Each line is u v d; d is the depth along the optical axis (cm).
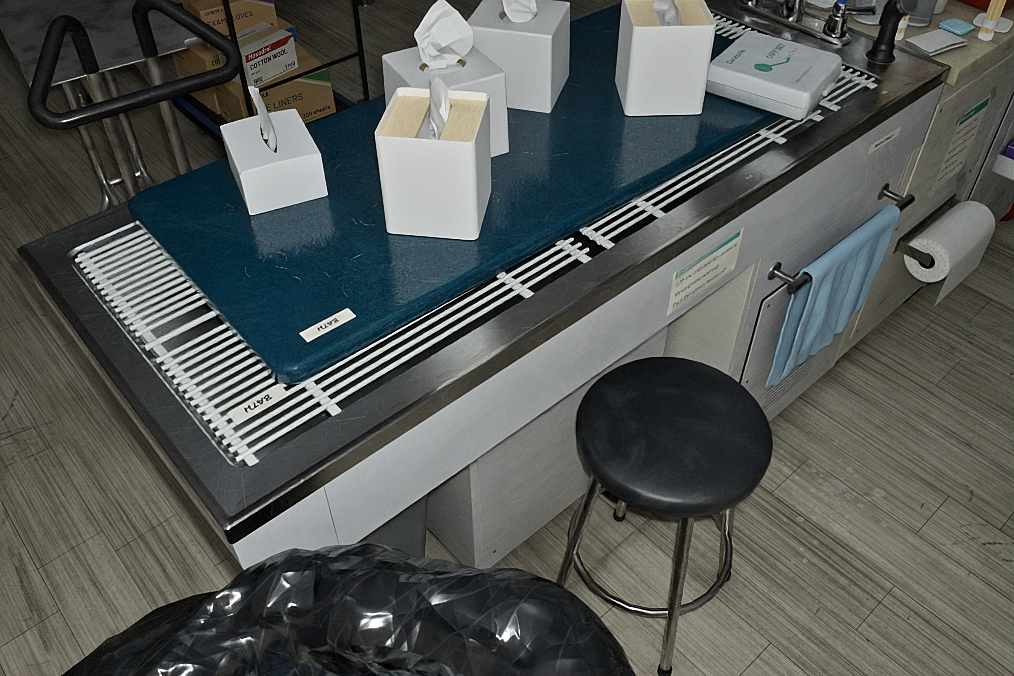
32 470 206.1
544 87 138.9
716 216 125.3
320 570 82.6
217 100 291.6
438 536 181.0
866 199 169.4
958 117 180.4
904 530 192.1
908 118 158.5
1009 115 206.8
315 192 123.8
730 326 159.7
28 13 182.6
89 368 230.9
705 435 141.2
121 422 217.0
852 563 186.2
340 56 362.6
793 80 138.3
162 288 115.5
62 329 242.1
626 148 133.8
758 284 153.9
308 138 123.0
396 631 78.1
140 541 191.6
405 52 129.1
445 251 115.5
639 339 129.8
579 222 122.0
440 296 110.3
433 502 172.9
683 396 147.4
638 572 185.4
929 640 173.0
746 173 133.8
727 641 173.7
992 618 176.2
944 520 193.9
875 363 230.0
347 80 347.0
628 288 118.9
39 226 277.7
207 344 107.5
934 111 165.9
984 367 228.5
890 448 209.1
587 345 119.6
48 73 144.0
